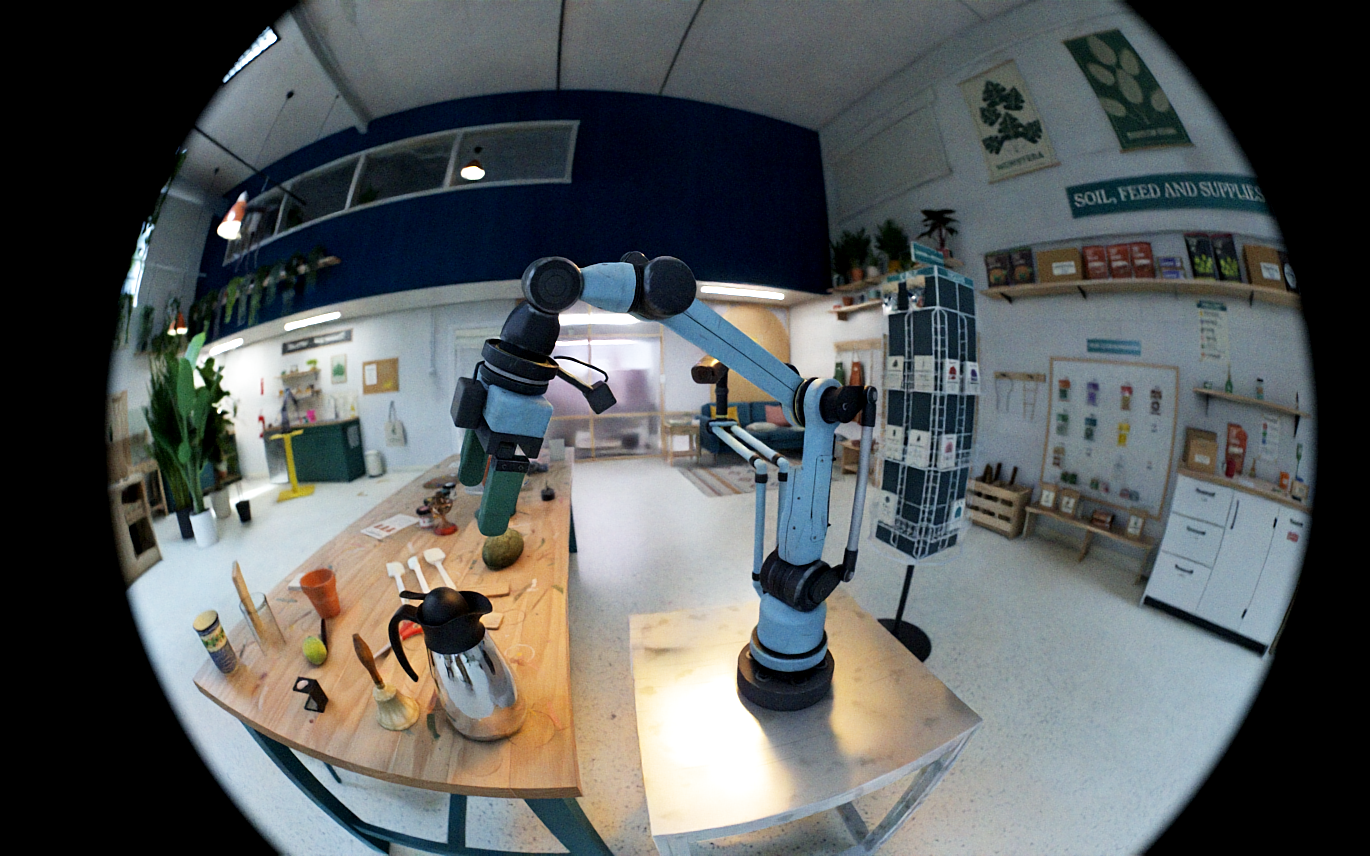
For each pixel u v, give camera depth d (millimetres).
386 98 2065
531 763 320
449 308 4365
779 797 308
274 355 3180
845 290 4555
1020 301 2377
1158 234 950
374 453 4026
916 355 1228
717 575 2277
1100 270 1485
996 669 1138
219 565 953
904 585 1440
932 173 2847
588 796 746
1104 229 1414
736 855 560
